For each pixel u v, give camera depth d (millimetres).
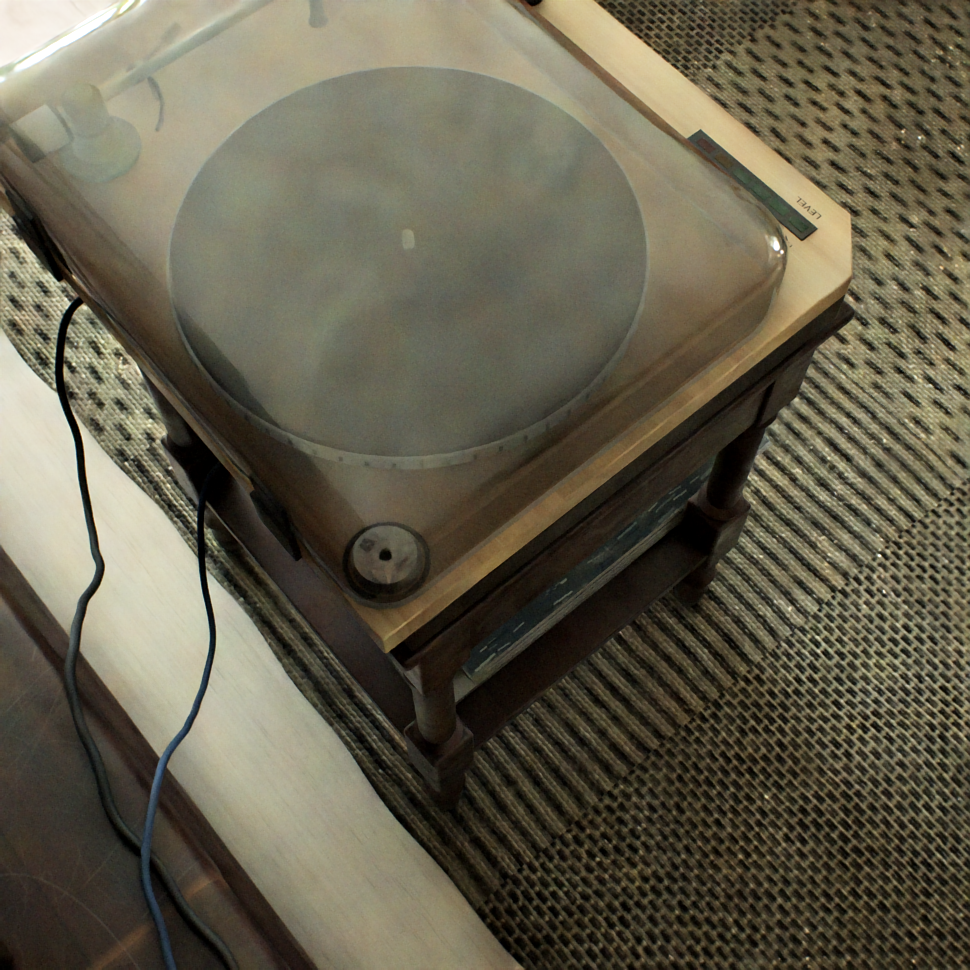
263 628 1272
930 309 1436
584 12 883
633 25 1618
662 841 1184
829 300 793
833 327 848
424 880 1175
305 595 1118
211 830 1135
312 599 1116
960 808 1198
